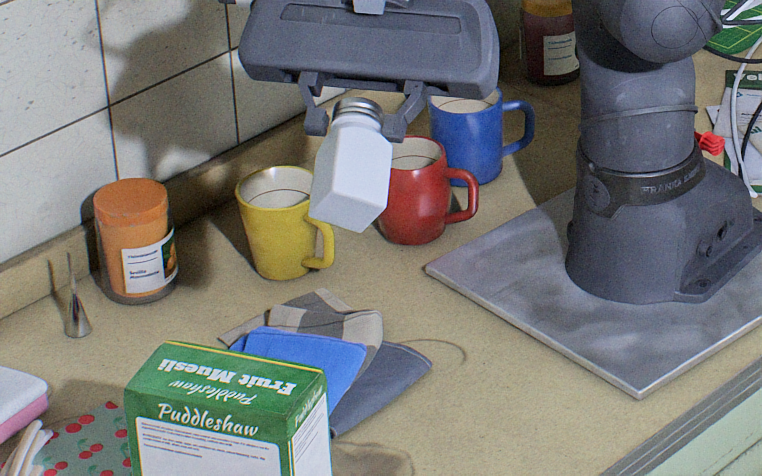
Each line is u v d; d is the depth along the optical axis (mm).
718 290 2207
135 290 2181
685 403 2065
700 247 2199
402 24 1751
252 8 1766
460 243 2295
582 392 2077
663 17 1974
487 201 2366
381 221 2284
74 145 2188
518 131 2495
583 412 2051
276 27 1754
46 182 2176
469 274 2226
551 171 2421
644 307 2180
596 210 2164
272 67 1744
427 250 2283
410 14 1754
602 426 2033
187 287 2221
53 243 2197
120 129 2228
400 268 2254
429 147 2303
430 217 2270
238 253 2274
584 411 2052
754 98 2555
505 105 2387
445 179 2273
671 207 2159
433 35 1742
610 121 2113
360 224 1702
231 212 2342
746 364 2119
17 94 2114
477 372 2103
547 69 2573
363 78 1759
